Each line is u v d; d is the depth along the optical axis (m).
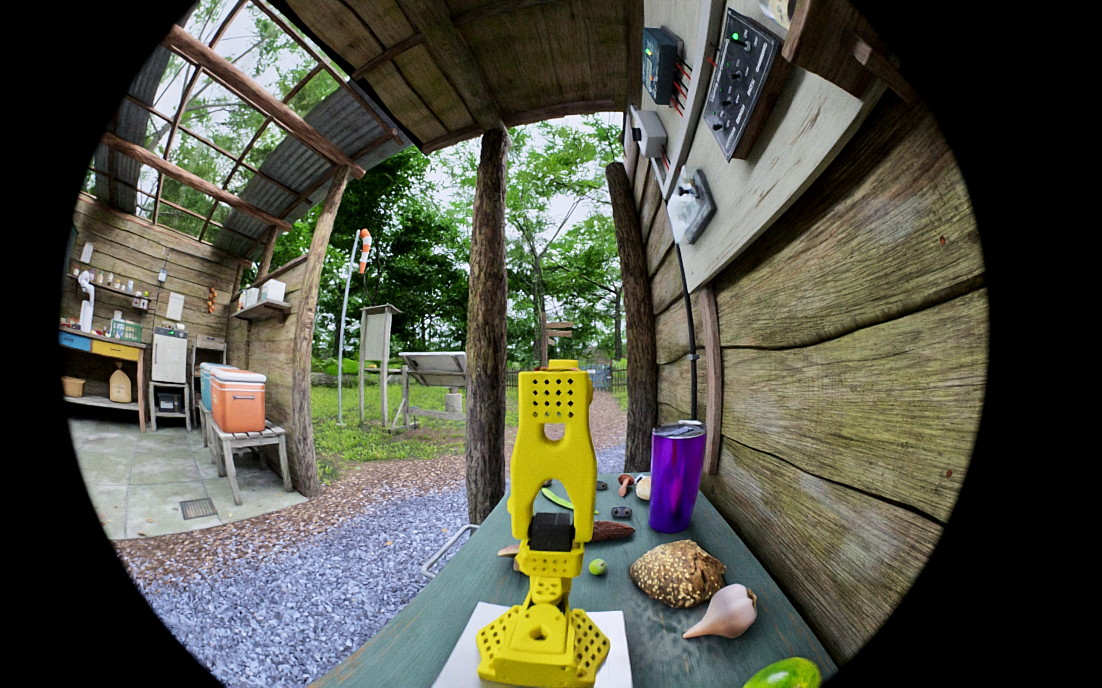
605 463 2.117
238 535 0.434
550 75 0.908
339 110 1.094
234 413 0.805
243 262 2.116
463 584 0.206
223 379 0.770
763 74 0.099
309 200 1.849
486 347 0.908
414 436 2.900
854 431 0.107
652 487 0.321
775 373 0.289
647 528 0.307
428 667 0.078
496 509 0.411
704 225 0.428
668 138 0.497
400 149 1.671
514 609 0.147
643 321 1.135
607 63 0.802
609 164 1.308
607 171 1.327
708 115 0.245
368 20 0.418
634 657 0.085
